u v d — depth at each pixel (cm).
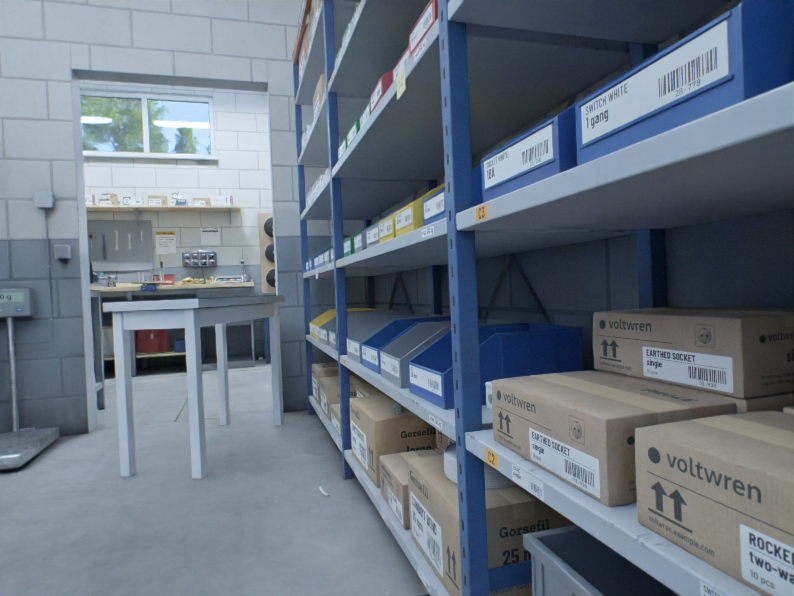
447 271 209.7
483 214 77.8
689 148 41.9
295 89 313.4
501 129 149.4
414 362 125.1
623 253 112.4
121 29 298.9
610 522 53.4
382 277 307.8
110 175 561.9
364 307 340.1
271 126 322.9
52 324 289.1
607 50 101.4
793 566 37.4
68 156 291.3
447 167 90.0
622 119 50.8
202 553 150.1
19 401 284.8
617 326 82.6
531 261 148.5
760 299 83.0
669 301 100.8
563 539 84.4
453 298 90.0
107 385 461.7
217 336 299.6
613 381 76.8
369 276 326.6
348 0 203.9
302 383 328.6
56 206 289.7
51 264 289.0
